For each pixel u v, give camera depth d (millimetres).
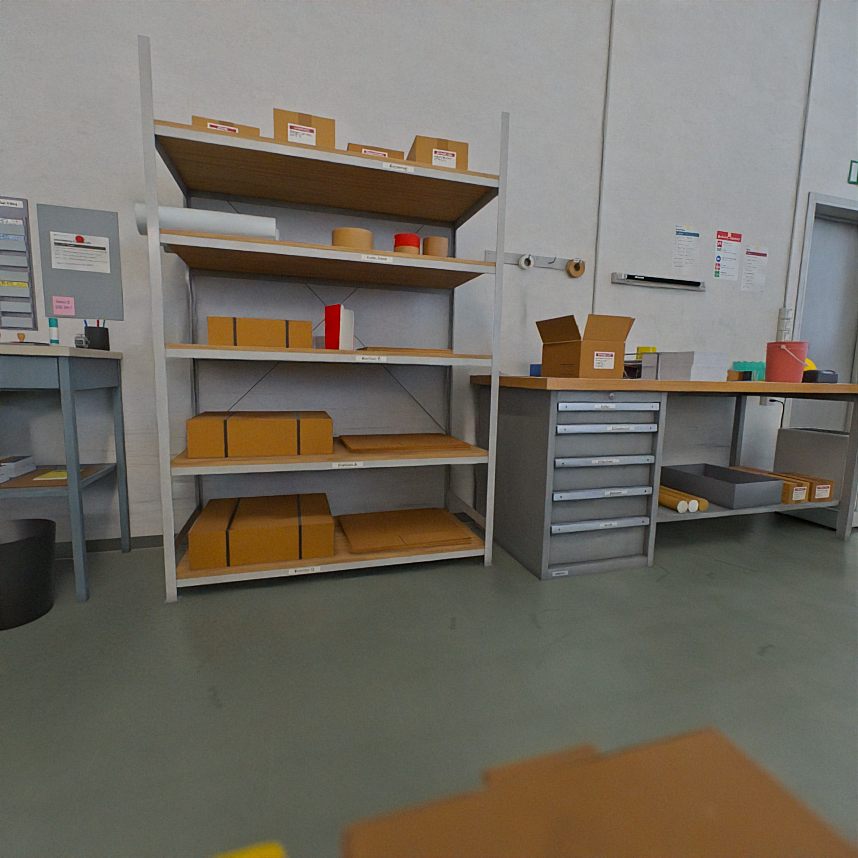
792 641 1511
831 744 1086
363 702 1189
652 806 310
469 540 2047
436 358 1857
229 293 2138
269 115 2096
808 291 3449
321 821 873
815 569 2091
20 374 1520
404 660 1365
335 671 1308
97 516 2091
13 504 1990
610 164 2640
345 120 2194
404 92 2257
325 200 2111
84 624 1516
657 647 1460
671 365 2112
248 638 1459
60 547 2059
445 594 1777
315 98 2143
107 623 1525
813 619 1653
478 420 2594
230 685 1241
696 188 2836
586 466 1941
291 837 842
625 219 2715
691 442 3077
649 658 1402
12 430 1956
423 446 1977
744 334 3097
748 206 2973
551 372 2131
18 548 1455
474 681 1279
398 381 2429
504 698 1215
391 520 2264
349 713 1150
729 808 309
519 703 1198
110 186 1952
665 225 2803
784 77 2930
